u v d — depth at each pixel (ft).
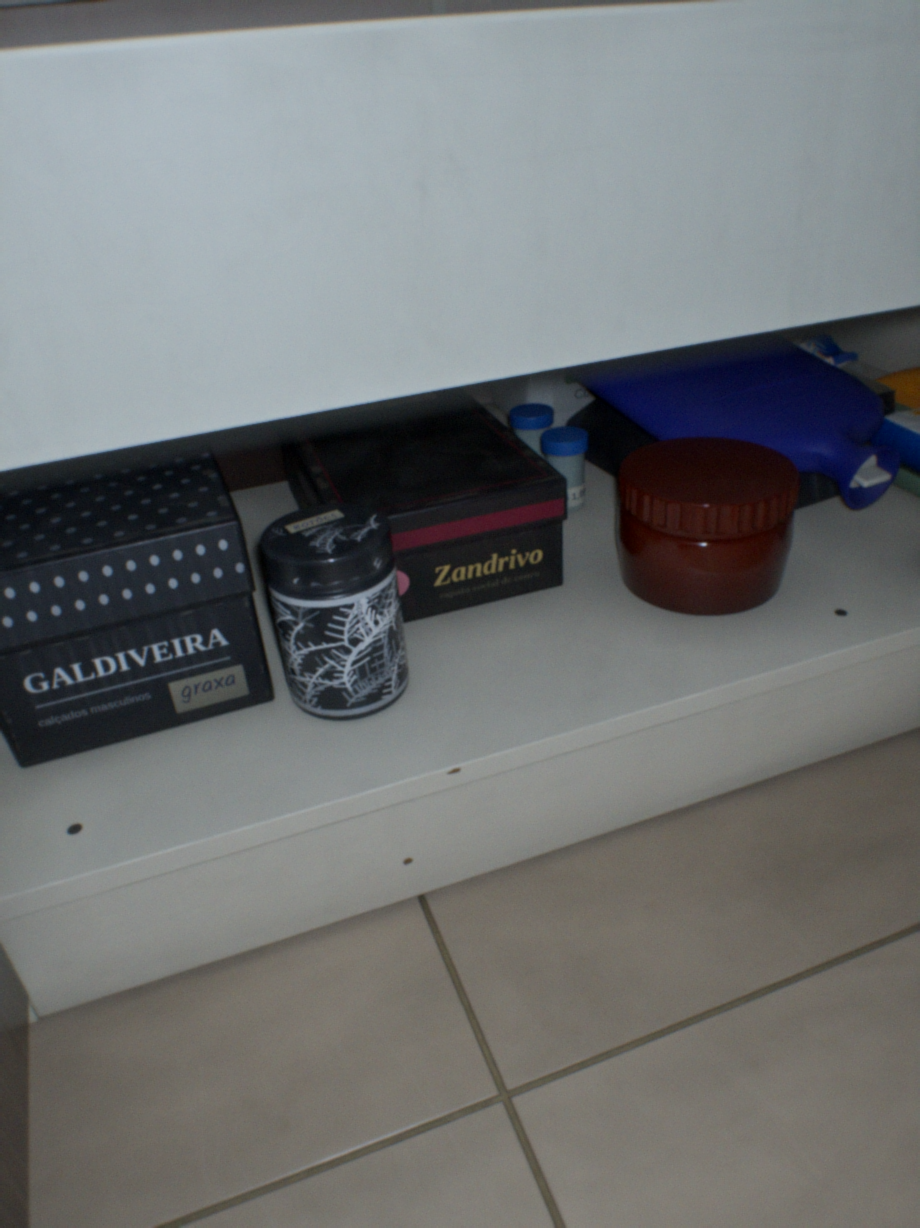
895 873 1.715
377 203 1.166
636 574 1.990
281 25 2.458
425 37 1.091
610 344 1.378
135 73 1.008
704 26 1.198
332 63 1.071
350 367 1.257
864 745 2.001
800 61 1.266
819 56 1.272
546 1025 1.499
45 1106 1.431
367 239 1.183
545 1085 1.411
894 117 1.358
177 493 1.691
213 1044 1.508
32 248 1.056
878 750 2.009
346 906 1.680
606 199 1.267
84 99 1.003
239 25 2.425
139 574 1.557
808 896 1.685
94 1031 1.542
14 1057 1.274
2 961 1.346
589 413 2.703
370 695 1.700
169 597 1.597
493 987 1.568
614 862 1.789
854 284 1.478
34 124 0.998
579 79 1.177
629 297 1.352
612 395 2.374
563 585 2.099
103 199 1.057
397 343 1.264
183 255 1.116
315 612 1.588
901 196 1.429
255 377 1.219
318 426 2.332
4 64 0.963
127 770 1.643
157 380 1.177
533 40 1.135
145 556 1.545
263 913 1.616
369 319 1.234
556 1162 1.310
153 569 1.562
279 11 2.441
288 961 1.641
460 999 1.554
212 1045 1.507
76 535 1.565
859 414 2.235
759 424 2.161
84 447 1.185
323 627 1.604
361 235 1.178
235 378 1.210
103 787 1.608
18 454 1.161
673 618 1.950
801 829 1.827
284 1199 1.290
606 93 1.197
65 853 1.475
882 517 2.281
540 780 1.696
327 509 1.707
